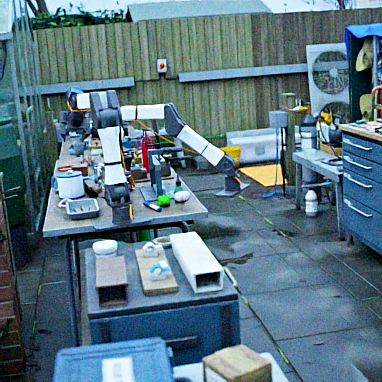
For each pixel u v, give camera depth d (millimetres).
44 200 5894
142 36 7393
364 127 3922
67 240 2293
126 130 4717
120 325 1570
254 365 1259
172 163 7792
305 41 7753
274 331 3120
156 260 1845
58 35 7218
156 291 1632
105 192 2128
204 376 1310
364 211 3950
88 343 2489
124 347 1313
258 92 7797
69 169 3218
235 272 3971
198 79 7553
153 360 1249
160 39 7438
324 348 2905
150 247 2026
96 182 2753
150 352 1287
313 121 5316
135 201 2466
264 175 6703
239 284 3768
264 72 7678
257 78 7756
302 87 7884
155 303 1578
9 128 4203
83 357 1280
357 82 7209
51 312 3550
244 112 7820
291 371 2730
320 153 5107
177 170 7384
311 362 2788
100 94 2113
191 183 6587
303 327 3138
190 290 1645
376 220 3793
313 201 5038
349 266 3919
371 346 2891
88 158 3515
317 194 5479
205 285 1662
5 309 2776
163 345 1314
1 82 7220
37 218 5178
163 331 1595
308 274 3840
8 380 2808
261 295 3578
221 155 2444
